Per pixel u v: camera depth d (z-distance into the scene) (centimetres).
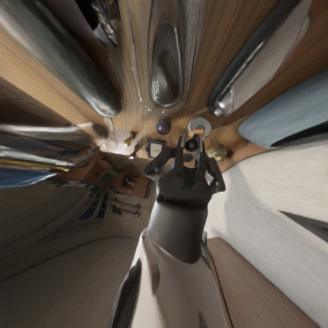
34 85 13.7
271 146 11.0
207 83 9.4
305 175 12.3
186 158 31.7
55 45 7.3
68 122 83.2
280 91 11.1
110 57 9.2
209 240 17.7
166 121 15.3
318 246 11.8
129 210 230.7
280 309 12.0
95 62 9.7
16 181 10.3
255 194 14.7
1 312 114.6
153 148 26.6
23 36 7.4
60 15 8.0
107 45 7.9
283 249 13.1
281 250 13.2
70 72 7.8
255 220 14.5
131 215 223.2
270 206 13.4
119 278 104.9
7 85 69.2
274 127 10.2
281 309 12.0
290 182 12.7
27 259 147.6
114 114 12.2
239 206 16.8
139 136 23.7
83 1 7.0
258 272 14.5
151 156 31.2
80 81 8.1
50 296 110.3
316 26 8.8
